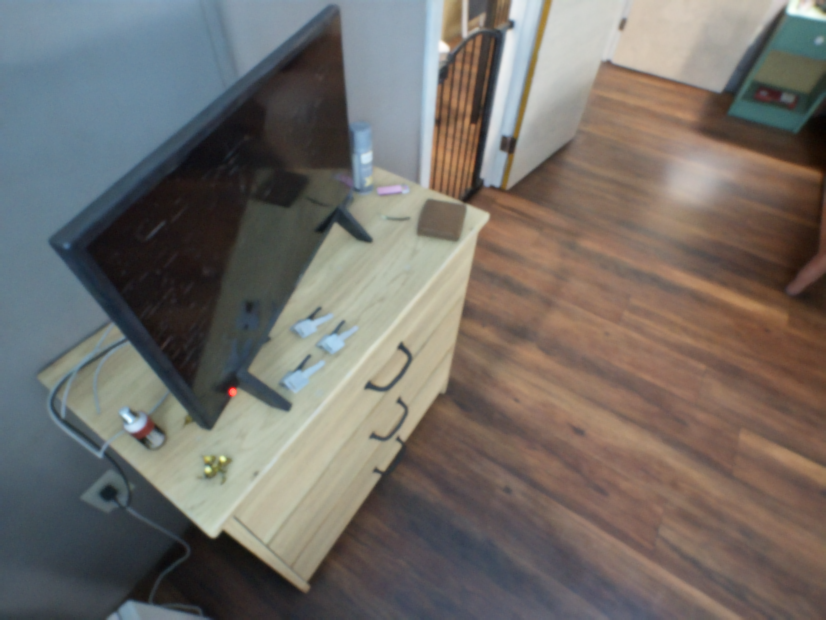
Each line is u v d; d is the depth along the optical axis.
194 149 0.418
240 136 0.484
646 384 1.609
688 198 2.334
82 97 0.572
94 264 0.341
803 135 2.782
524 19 1.750
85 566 0.982
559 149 2.616
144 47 0.607
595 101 3.016
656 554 1.255
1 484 0.722
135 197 0.364
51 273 0.638
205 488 0.578
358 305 0.782
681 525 1.306
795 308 1.858
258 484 0.592
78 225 0.327
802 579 1.223
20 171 0.552
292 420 0.641
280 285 0.667
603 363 1.663
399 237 0.899
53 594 0.938
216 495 0.573
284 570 0.918
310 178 0.684
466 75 3.234
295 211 0.659
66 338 0.702
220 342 0.540
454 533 1.279
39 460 0.761
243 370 0.607
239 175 0.499
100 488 0.905
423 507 1.323
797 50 2.549
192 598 1.166
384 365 0.854
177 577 1.195
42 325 0.661
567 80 2.153
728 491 1.371
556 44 1.864
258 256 0.583
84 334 0.725
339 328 0.743
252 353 0.630
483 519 1.305
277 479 0.668
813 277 1.801
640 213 2.245
